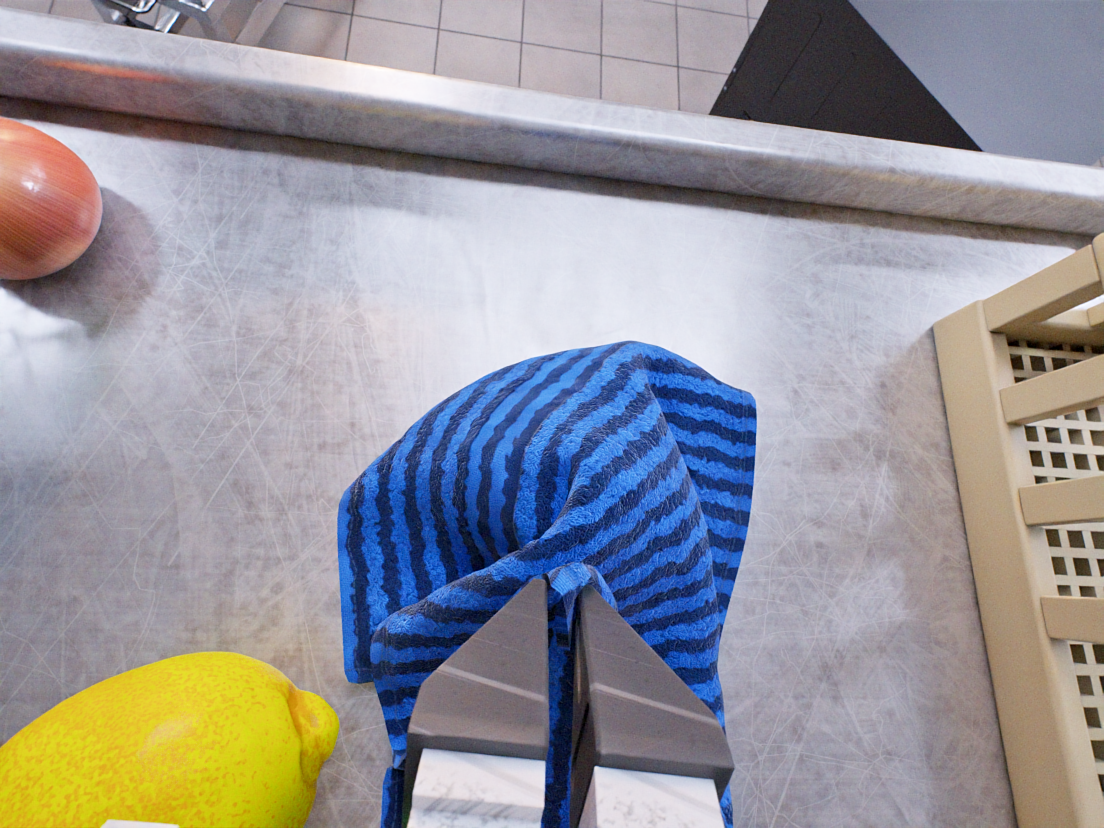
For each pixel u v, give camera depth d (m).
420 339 0.255
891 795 0.234
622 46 1.465
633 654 0.136
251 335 0.245
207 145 0.265
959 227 0.319
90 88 0.247
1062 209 0.305
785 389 0.276
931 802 0.235
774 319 0.286
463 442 0.212
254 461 0.231
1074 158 0.952
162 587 0.215
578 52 1.438
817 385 0.279
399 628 0.204
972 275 0.311
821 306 0.292
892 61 0.967
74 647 0.206
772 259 0.295
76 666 0.204
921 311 0.300
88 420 0.226
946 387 0.285
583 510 0.181
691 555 0.212
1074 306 0.255
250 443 0.233
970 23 1.002
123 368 0.233
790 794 0.228
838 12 0.998
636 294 0.278
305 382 0.243
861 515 0.264
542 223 0.280
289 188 0.265
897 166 0.284
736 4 1.562
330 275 0.257
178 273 0.247
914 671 0.249
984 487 0.260
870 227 0.310
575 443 0.192
